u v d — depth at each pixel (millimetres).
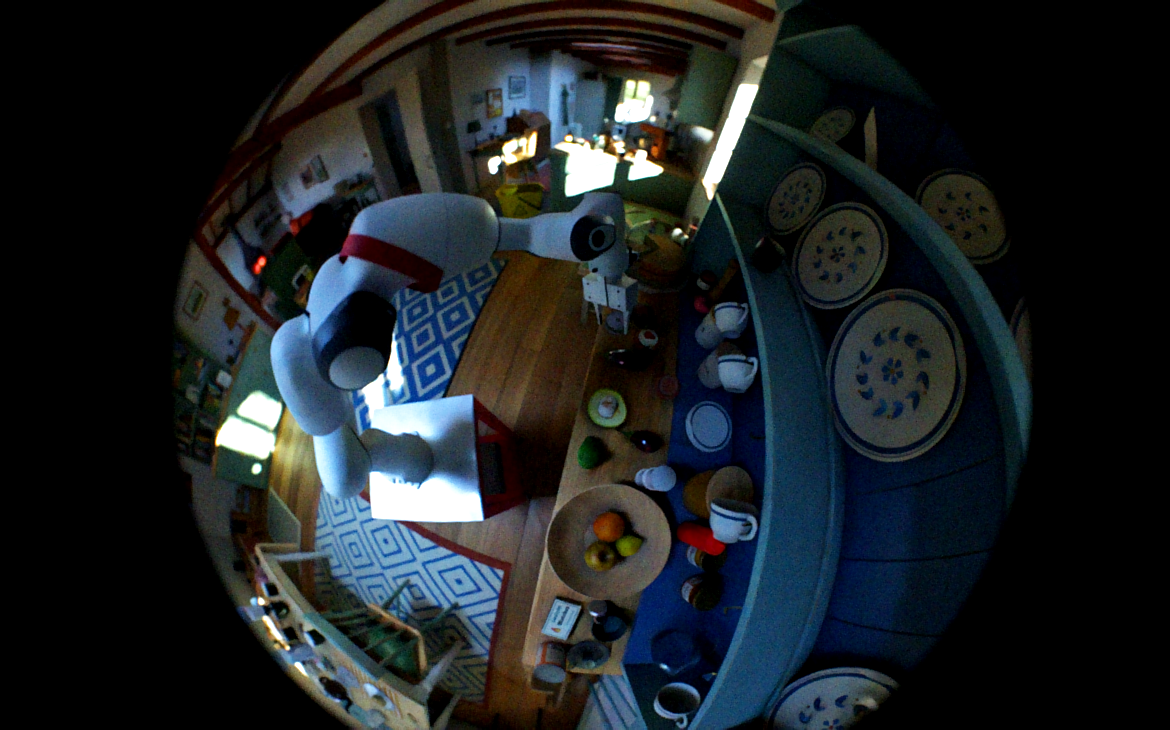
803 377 310
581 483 580
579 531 512
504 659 749
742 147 432
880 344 210
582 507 521
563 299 1934
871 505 172
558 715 504
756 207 582
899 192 62
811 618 135
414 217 162
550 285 1988
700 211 1411
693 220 1166
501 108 2046
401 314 1705
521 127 2468
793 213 430
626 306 530
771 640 134
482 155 2139
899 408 162
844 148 198
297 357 130
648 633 389
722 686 103
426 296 1812
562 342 1761
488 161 2576
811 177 341
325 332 128
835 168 228
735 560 430
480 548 1109
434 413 660
